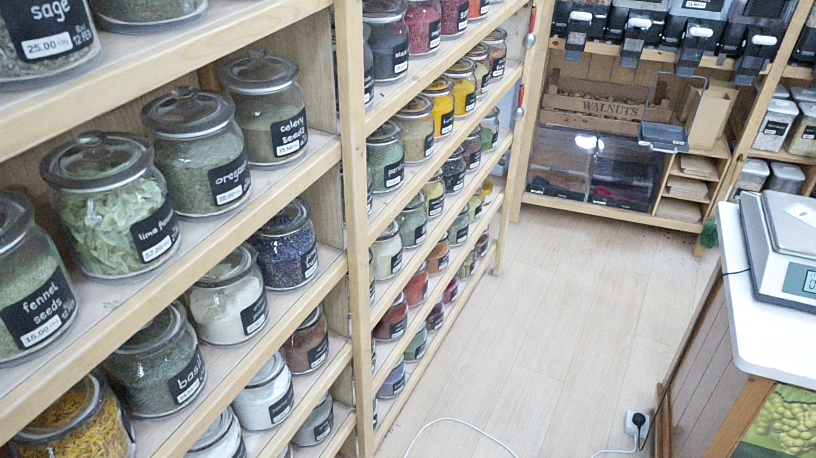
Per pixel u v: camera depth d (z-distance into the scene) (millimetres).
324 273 1103
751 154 2338
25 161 805
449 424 1934
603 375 2113
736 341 1159
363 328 1259
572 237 2759
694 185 2528
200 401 870
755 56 2003
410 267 1516
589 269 2578
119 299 673
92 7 702
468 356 2167
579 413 1981
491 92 1777
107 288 687
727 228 1454
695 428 1503
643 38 2068
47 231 770
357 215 1066
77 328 636
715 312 1562
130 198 685
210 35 645
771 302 1224
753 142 2347
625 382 2090
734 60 2141
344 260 1135
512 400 2016
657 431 1799
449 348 2195
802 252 1176
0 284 603
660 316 2359
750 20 2110
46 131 506
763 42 1934
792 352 1135
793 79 2542
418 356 1903
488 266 2576
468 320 2313
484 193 2159
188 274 729
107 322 644
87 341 622
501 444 1875
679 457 1584
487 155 1987
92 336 627
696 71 2633
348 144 973
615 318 2343
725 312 1477
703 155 2397
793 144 2298
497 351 2190
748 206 1415
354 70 904
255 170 903
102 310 659
